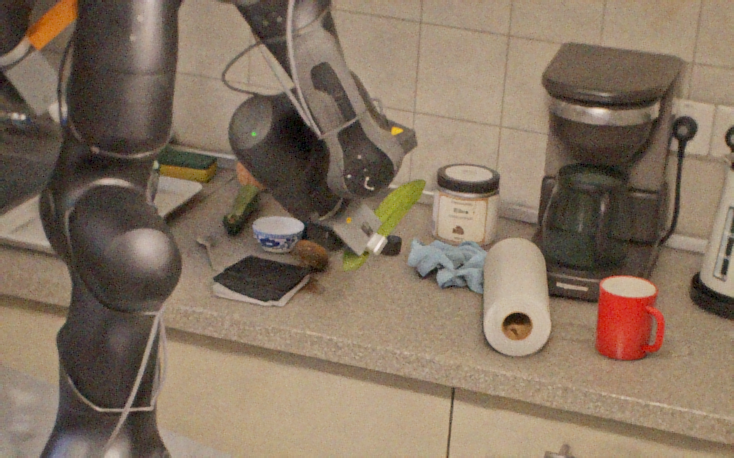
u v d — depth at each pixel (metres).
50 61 3.324
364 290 2.801
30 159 3.248
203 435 2.820
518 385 2.565
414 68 3.100
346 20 3.108
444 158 3.142
